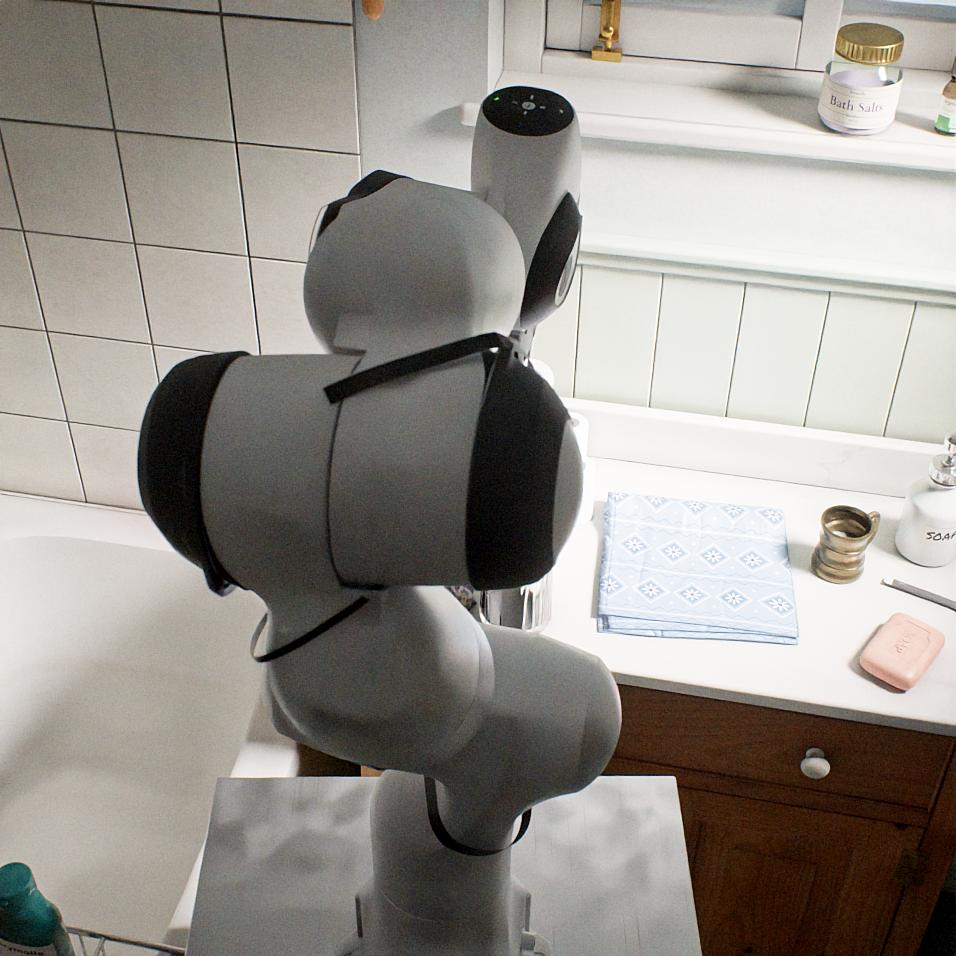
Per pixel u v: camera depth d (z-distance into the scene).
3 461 1.961
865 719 1.384
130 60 1.517
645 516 1.574
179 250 1.666
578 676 0.884
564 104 0.992
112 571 1.950
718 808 1.551
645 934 1.158
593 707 0.876
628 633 1.452
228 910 1.173
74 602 1.996
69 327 1.778
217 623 1.955
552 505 0.600
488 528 0.593
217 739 2.065
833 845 1.563
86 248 1.693
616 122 1.438
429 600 0.672
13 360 1.835
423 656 0.652
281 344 1.723
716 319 1.566
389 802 0.986
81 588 1.980
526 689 0.873
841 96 1.384
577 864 1.213
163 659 2.025
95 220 1.663
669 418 1.634
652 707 1.471
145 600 1.968
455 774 0.895
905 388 1.571
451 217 0.675
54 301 1.756
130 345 1.776
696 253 1.504
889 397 1.583
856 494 1.640
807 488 1.649
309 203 1.585
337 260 0.654
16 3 1.502
